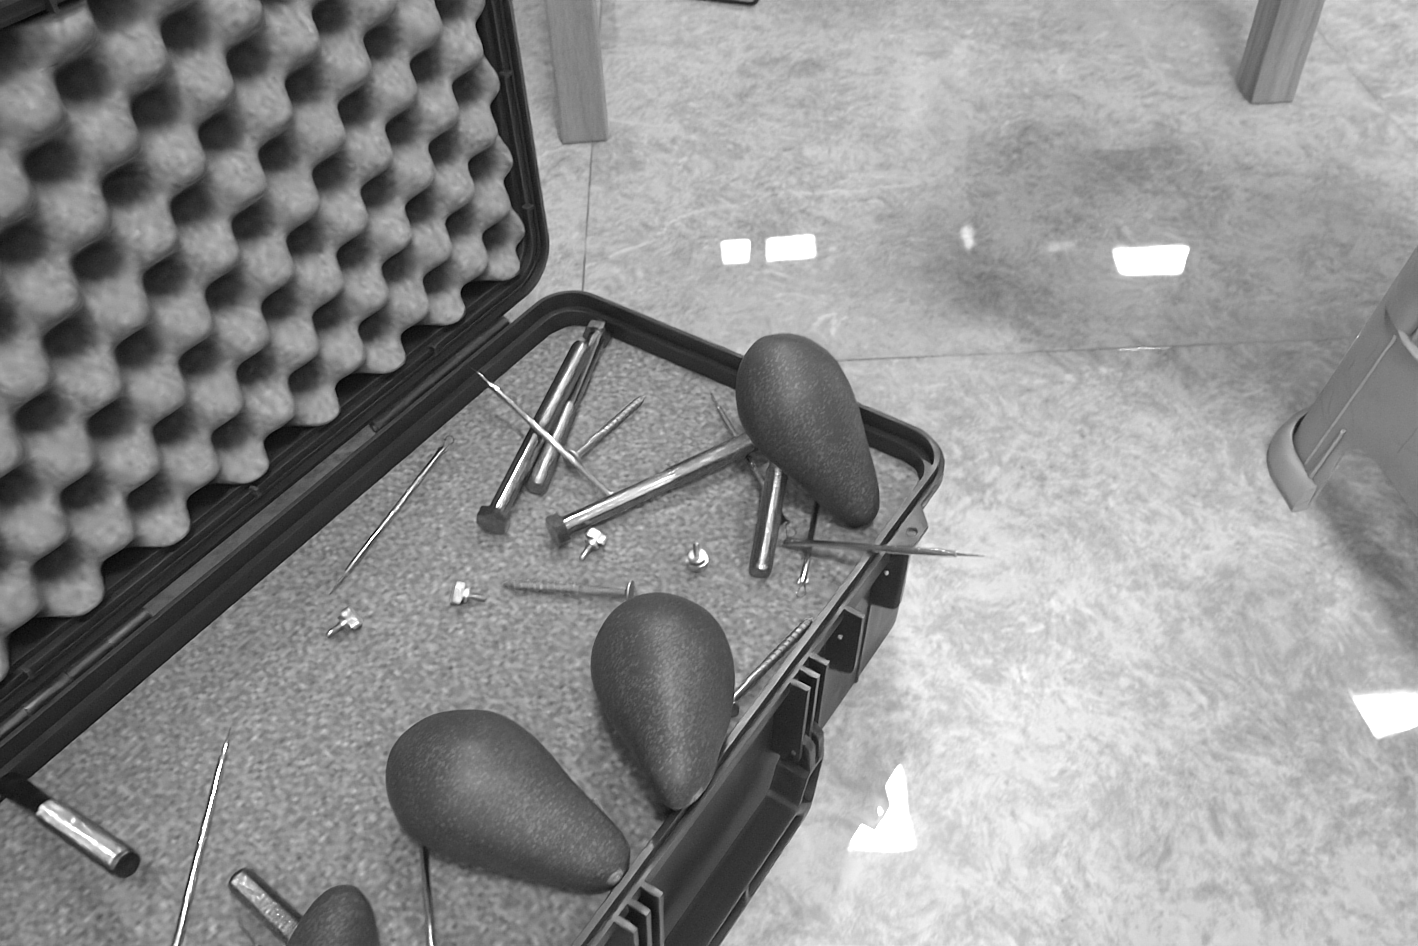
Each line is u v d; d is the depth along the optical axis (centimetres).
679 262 109.4
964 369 98.5
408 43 66.4
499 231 79.9
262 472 67.6
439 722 54.3
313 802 58.0
